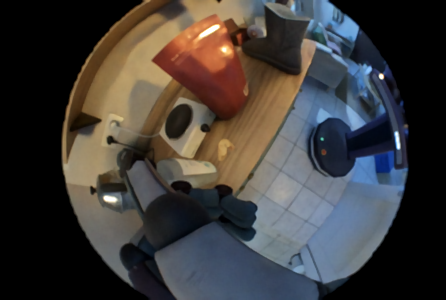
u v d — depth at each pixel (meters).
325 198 0.798
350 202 0.519
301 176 0.940
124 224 0.183
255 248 0.901
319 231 0.685
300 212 0.863
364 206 0.299
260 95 0.276
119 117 0.223
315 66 0.727
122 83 0.170
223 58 0.142
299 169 0.960
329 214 0.729
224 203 0.064
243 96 0.252
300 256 0.641
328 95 0.944
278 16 0.081
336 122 0.683
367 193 0.335
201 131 0.275
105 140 0.189
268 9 0.072
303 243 0.740
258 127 0.262
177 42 0.078
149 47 0.165
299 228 0.818
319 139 0.726
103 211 0.119
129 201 0.150
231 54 0.147
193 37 0.089
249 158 0.256
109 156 0.230
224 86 0.181
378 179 0.439
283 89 0.259
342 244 0.263
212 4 0.137
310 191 0.878
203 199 0.061
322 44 0.453
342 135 0.647
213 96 0.186
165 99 0.370
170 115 0.286
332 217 0.653
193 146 0.276
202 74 0.137
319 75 0.797
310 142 0.866
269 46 0.208
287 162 1.011
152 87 0.299
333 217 0.638
